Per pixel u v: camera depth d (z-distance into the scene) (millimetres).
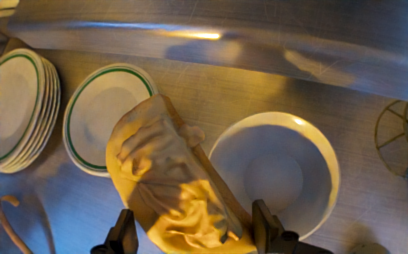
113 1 185
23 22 212
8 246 453
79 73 506
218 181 190
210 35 162
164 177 153
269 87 407
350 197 341
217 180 189
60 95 505
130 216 172
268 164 333
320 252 132
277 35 148
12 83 485
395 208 321
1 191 490
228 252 180
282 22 149
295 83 399
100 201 427
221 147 301
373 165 343
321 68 159
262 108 402
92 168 383
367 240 321
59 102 478
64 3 201
